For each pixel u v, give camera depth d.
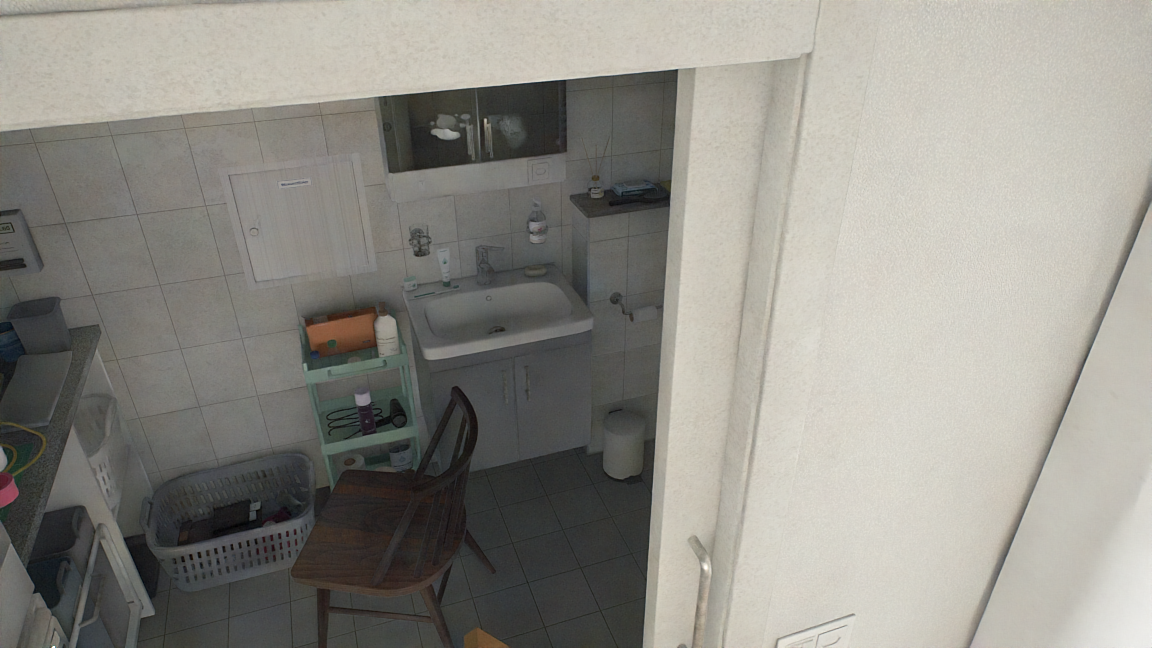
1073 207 0.957
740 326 0.938
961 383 1.057
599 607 2.666
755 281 0.877
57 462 1.990
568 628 2.594
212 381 2.793
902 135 0.812
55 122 0.551
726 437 1.028
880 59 0.757
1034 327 1.050
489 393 2.675
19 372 2.277
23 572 1.571
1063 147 0.900
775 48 0.701
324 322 2.624
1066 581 1.205
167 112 0.571
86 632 2.142
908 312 0.951
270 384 2.876
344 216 2.654
